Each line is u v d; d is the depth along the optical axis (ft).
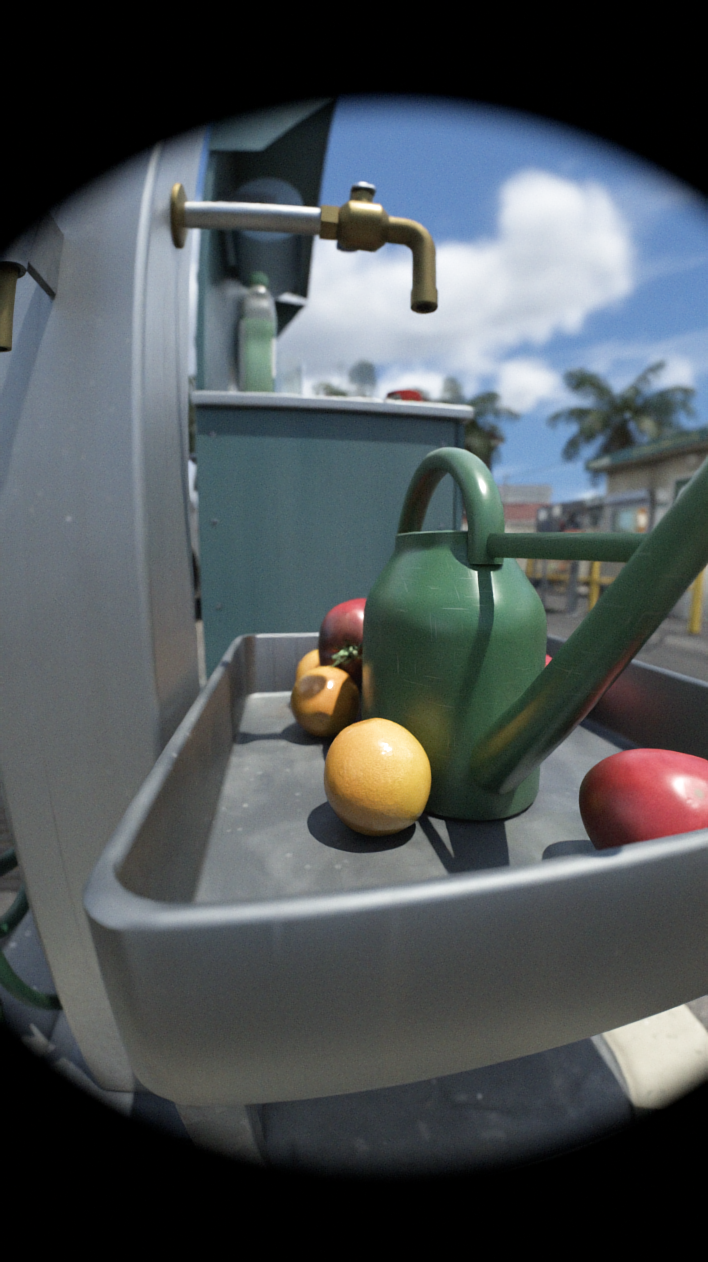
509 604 1.097
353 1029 0.496
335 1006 0.486
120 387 0.908
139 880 0.576
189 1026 0.455
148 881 0.612
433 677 1.126
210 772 1.159
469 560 1.150
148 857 0.622
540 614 1.160
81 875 1.051
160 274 0.990
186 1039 0.457
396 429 2.813
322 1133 1.155
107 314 0.876
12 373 0.855
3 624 0.933
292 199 2.788
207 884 0.907
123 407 0.916
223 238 3.032
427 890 0.494
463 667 1.090
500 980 0.526
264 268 3.116
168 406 1.140
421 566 1.209
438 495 2.930
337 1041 0.495
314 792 1.299
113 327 0.884
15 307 0.830
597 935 0.545
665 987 0.595
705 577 17.584
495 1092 1.291
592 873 0.527
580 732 1.761
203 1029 0.459
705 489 0.508
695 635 13.649
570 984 0.552
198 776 1.008
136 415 0.927
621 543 0.686
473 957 0.511
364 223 1.128
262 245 2.843
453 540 1.184
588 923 0.538
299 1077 0.495
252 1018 0.468
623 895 0.542
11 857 1.204
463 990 0.517
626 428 46.691
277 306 5.238
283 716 1.927
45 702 0.976
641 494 25.650
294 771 1.427
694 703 1.362
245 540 2.743
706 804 0.757
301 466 2.739
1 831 3.393
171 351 1.146
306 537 2.810
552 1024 0.560
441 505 2.944
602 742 1.660
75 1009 1.101
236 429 2.633
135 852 0.571
